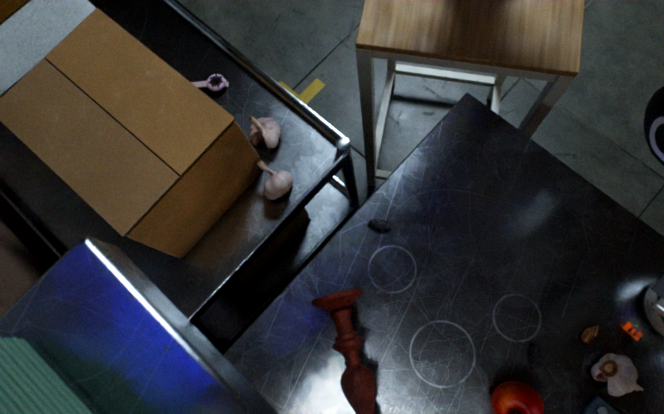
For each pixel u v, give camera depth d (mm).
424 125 1774
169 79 706
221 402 222
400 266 781
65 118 701
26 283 780
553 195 793
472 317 752
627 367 673
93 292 240
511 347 737
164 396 225
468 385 727
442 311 758
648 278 749
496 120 834
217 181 756
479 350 739
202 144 675
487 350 738
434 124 1772
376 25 895
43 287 242
